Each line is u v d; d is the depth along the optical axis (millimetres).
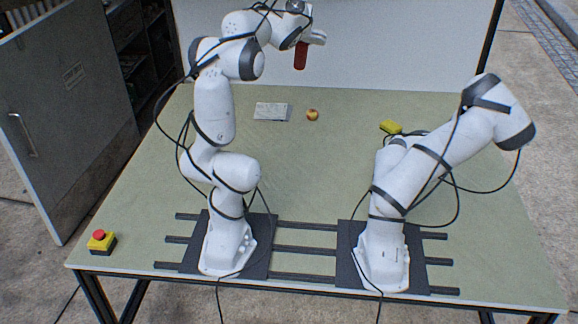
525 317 2117
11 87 2030
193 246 1509
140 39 3581
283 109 2217
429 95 2320
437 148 1117
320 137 2042
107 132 2838
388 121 2075
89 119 2636
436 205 1678
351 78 2361
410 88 2356
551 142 3204
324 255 1496
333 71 2348
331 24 2188
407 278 1379
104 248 1489
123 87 2977
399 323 2104
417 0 2067
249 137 2054
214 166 1262
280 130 2094
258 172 1271
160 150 1988
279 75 2402
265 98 2331
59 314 2180
